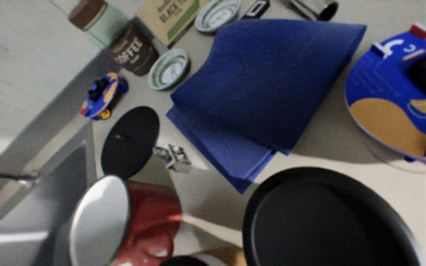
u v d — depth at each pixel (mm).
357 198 62
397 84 132
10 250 449
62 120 469
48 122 455
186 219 204
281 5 275
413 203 127
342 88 182
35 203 445
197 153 235
